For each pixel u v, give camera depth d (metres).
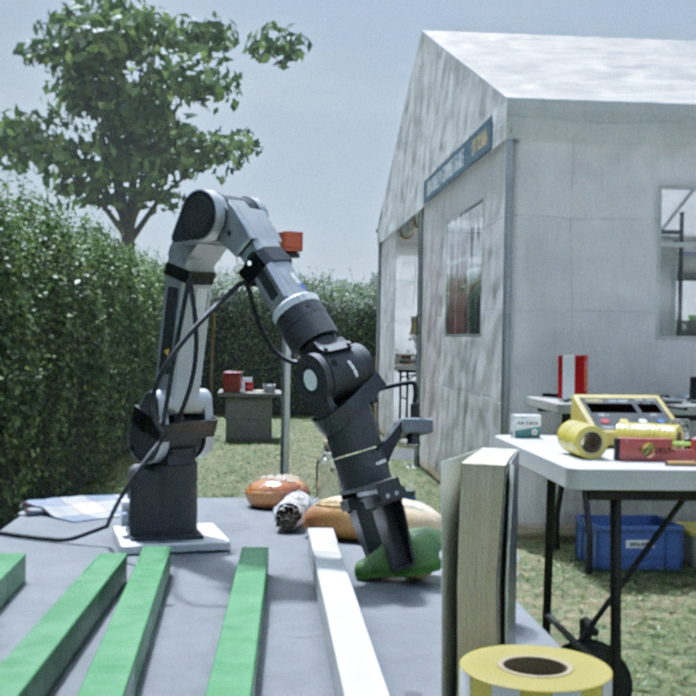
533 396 5.068
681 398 5.074
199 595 1.079
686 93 5.793
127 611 0.897
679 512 5.363
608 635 3.638
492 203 5.709
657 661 3.351
